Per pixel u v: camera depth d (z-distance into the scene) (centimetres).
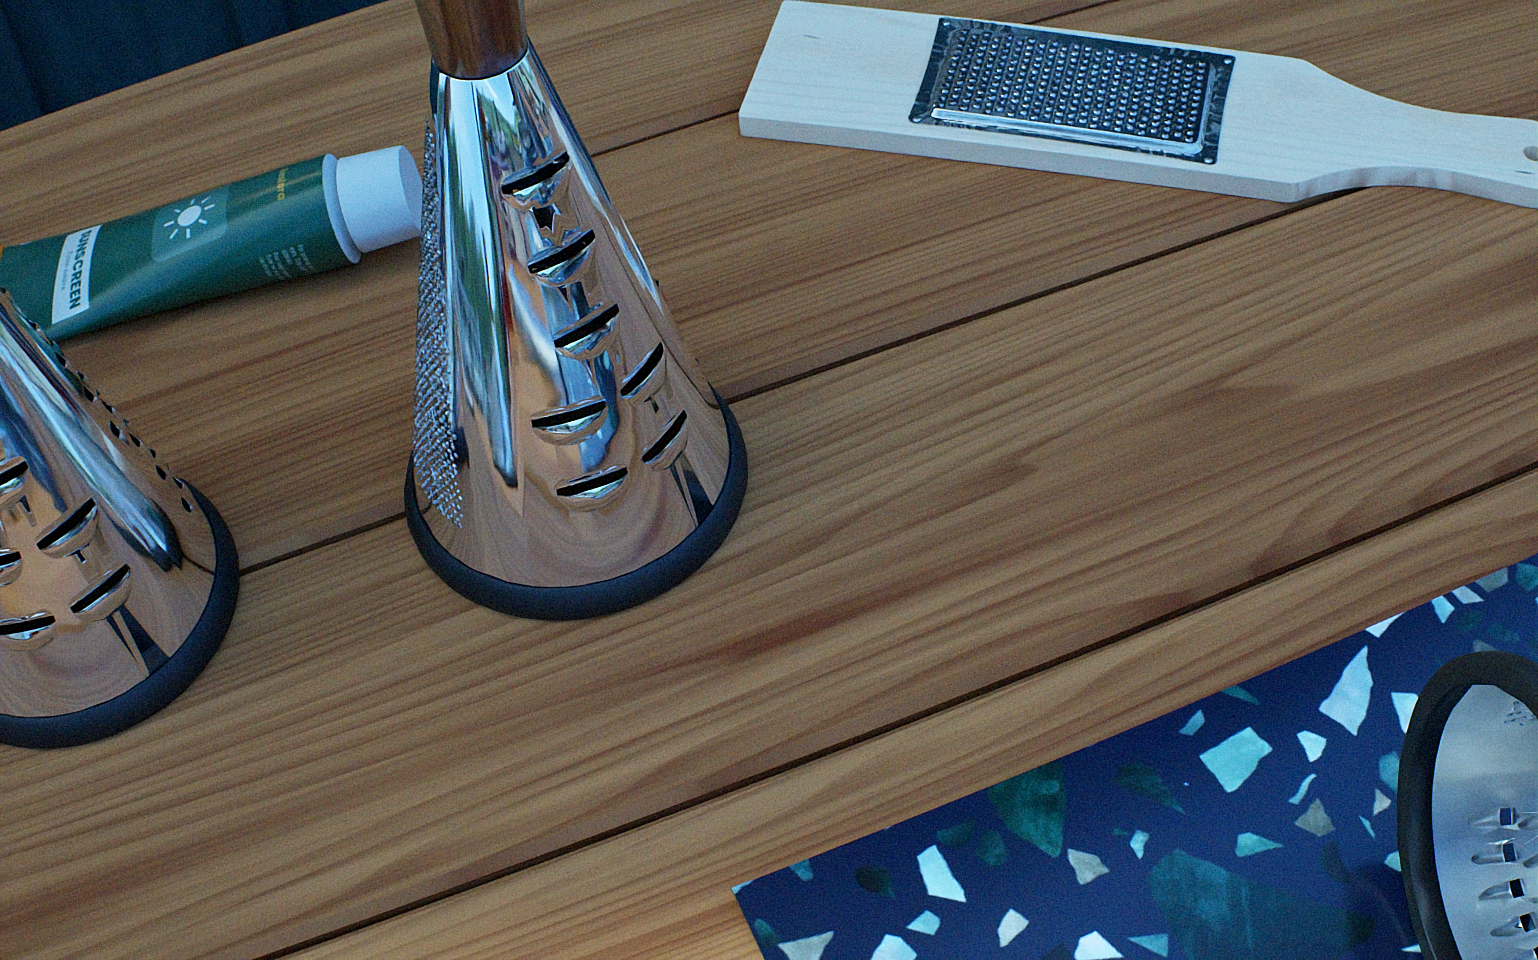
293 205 64.5
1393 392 61.5
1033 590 57.3
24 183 71.5
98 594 58.8
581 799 53.6
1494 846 49.4
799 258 66.4
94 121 73.6
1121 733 53.8
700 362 63.6
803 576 58.0
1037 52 70.8
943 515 59.2
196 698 56.2
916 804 53.0
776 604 57.4
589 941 50.8
